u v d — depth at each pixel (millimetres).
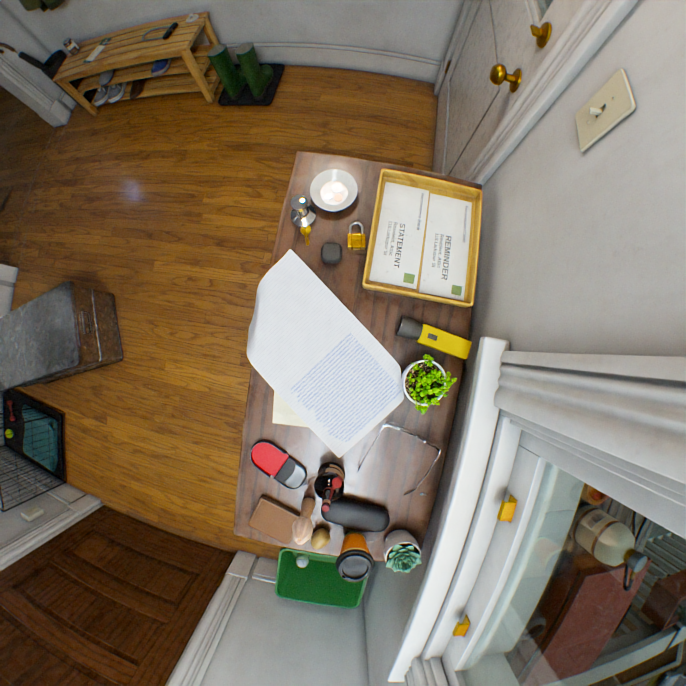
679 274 188
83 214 1491
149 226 1486
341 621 1070
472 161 846
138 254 1481
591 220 324
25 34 817
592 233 322
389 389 661
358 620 1088
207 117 1511
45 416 1399
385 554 585
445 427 659
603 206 299
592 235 322
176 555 1257
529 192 496
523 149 519
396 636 673
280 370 662
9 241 1489
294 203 602
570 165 367
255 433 658
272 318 665
